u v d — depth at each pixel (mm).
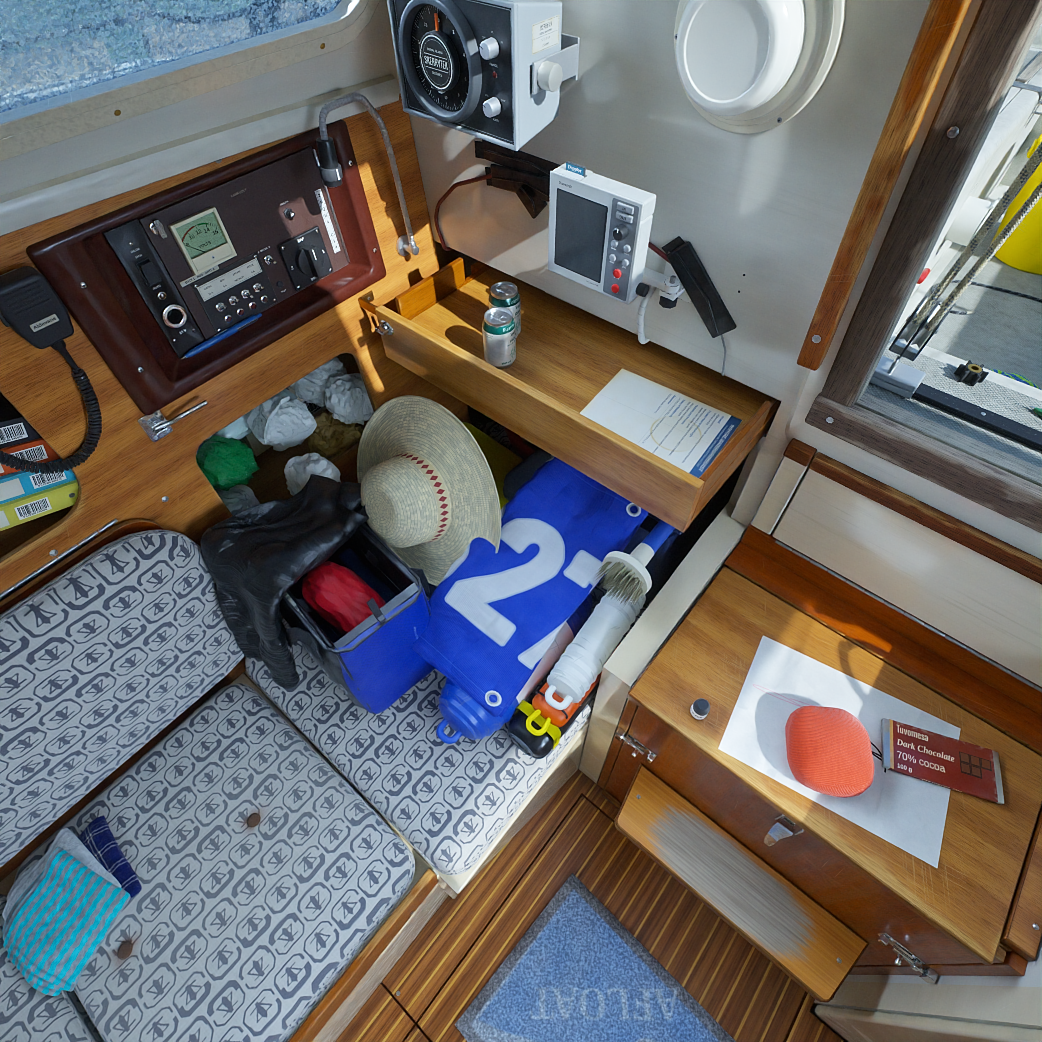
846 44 578
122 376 824
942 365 921
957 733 891
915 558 876
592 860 1357
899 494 823
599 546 1024
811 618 1007
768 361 846
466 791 1043
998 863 791
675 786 1111
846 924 994
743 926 994
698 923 1284
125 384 832
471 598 1010
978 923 752
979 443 776
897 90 548
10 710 834
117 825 1020
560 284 1009
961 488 756
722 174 728
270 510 1026
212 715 1131
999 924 752
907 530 855
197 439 961
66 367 780
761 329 822
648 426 913
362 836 1007
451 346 955
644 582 947
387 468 1012
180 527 1007
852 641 979
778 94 621
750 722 904
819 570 1014
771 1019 1189
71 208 699
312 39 764
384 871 976
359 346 1122
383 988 1225
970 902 766
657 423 916
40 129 620
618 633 1044
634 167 795
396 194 1038
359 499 1044
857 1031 1071
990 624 863
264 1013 871
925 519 813
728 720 907
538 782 1110
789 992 1213
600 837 1384
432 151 1009
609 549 1020
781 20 555
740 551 1088
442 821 1017
